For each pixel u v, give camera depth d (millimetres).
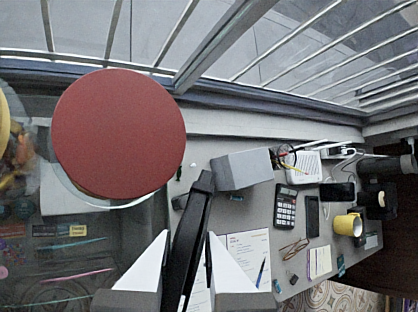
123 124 180
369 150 1149
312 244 831
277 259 740
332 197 832
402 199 1342
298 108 824
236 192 698
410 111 864
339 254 907
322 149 911
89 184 163
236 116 710
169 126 199
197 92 625
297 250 755
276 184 775
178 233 130
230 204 681
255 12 315
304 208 834
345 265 920
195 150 650
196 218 145
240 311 94
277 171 793
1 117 140
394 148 1378
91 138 167
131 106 185
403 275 1297
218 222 653
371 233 1046
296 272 774
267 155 648
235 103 684
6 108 151
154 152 189
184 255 127
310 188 866
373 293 2401
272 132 776
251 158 618
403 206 1335
